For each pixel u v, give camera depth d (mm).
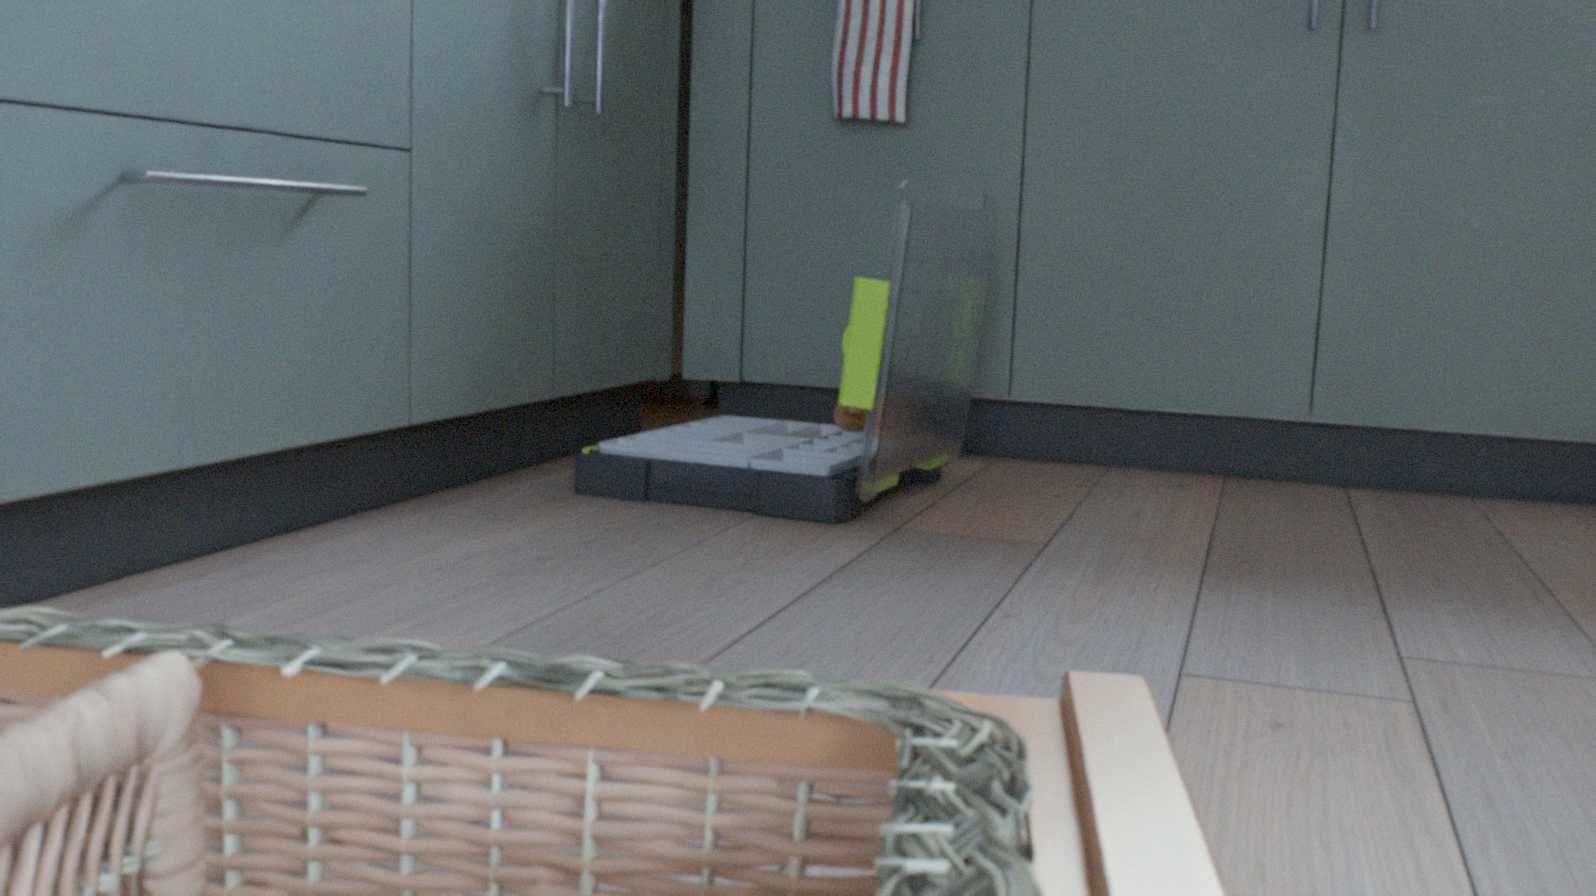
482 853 431
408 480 1742
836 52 2189
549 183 1915
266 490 1489
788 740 404
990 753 367
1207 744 970
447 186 1680
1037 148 2161
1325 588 1455
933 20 2187
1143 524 1773
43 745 340
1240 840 809
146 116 1220
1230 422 2197
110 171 1185
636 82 2144
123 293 1212
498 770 421
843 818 410
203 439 1322
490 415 1916
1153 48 2088
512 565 1424
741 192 2322
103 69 1168
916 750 364
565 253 1975
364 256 1537
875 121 2236
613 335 2142
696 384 3020
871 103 2172
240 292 1353
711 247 2351
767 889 419
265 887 441
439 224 1670
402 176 1591
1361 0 1988
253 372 1381
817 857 411
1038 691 1077
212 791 436
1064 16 2123
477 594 1303
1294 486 2124
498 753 423
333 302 1492
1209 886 277
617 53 2075
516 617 1230
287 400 1434
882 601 1336
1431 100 1976
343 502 1619
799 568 1460
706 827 414
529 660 431
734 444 1881
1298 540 1706
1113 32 2103
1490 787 903
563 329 1989
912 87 2211
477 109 1728
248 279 1363
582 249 2023
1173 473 2208
